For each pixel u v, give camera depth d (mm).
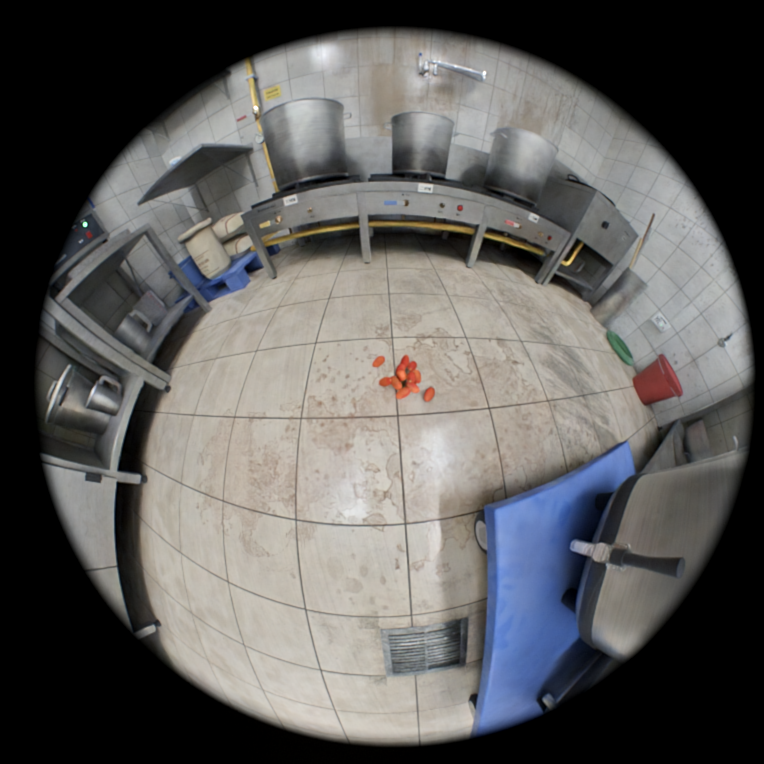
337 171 408
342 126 229
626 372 506
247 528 246
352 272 704
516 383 443
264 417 382
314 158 306
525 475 323
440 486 323
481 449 359
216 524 230
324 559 239
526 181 351
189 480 267
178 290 590
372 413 397
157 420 330
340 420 386
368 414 395
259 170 411
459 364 465
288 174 336
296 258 850
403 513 298
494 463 342
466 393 424
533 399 419
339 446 359
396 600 199
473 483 323
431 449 360
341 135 265
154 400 368
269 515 272
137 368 232
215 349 495
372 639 137
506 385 438
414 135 267
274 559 221
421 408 404
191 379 427
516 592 105
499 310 601
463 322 549
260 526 255
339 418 390
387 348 485
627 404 408
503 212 464
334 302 589
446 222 880
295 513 284
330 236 1023
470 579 217
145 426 306
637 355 494
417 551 257
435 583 218
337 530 274
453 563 240
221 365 456
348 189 406
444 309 578
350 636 138
